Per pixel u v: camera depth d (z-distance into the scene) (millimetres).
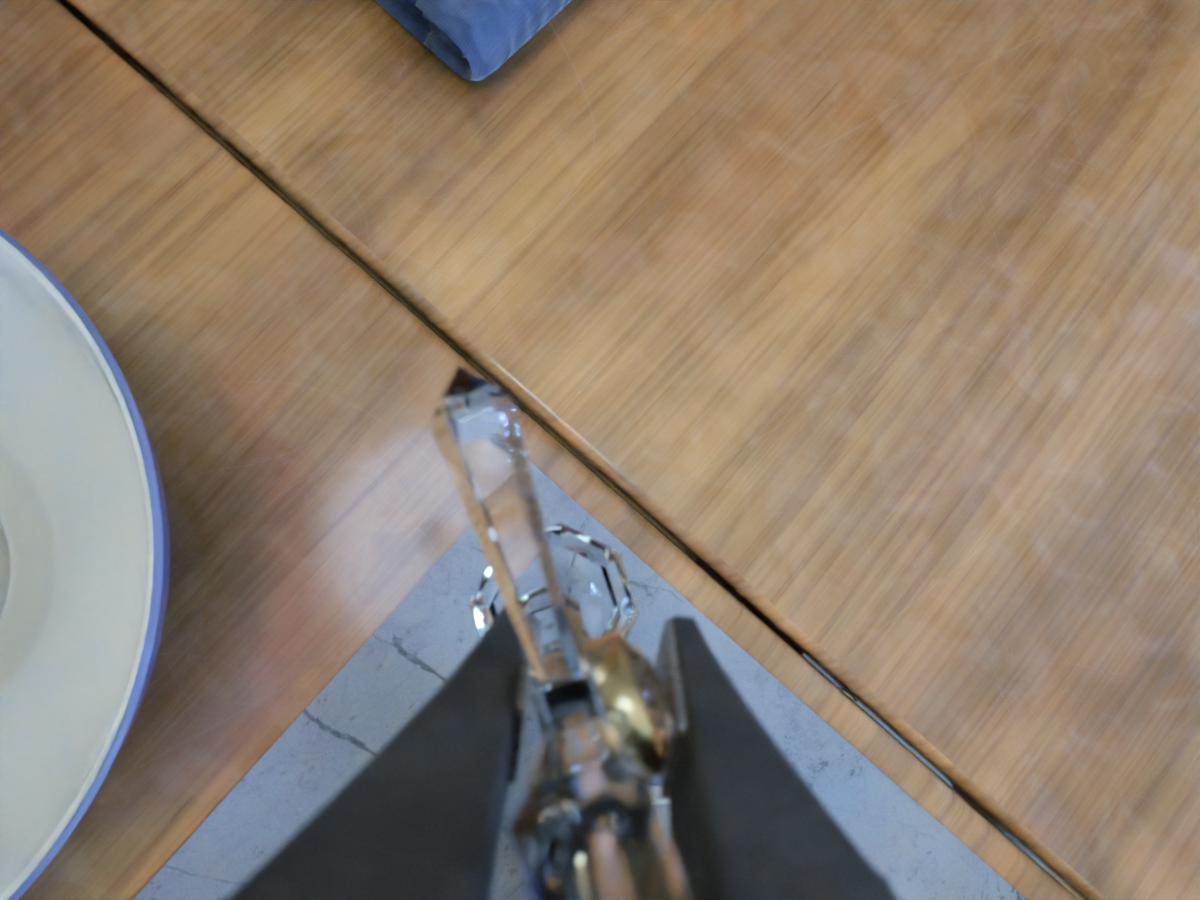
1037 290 386
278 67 362
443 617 341
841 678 356
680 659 110
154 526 243
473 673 100
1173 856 358
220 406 343
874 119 389
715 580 358
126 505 290
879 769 352
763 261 374
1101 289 389
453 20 338
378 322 354
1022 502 372
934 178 388
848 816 348
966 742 355
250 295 350
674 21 384
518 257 362
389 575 342
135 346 343
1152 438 382
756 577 355
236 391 345
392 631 338
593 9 381
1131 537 375
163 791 322
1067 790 357
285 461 343
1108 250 392
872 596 359
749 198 377
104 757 234
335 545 341
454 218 362
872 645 357
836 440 367
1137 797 360
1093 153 398
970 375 377
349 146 361
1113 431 381
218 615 333
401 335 355
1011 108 397
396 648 338
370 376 351
